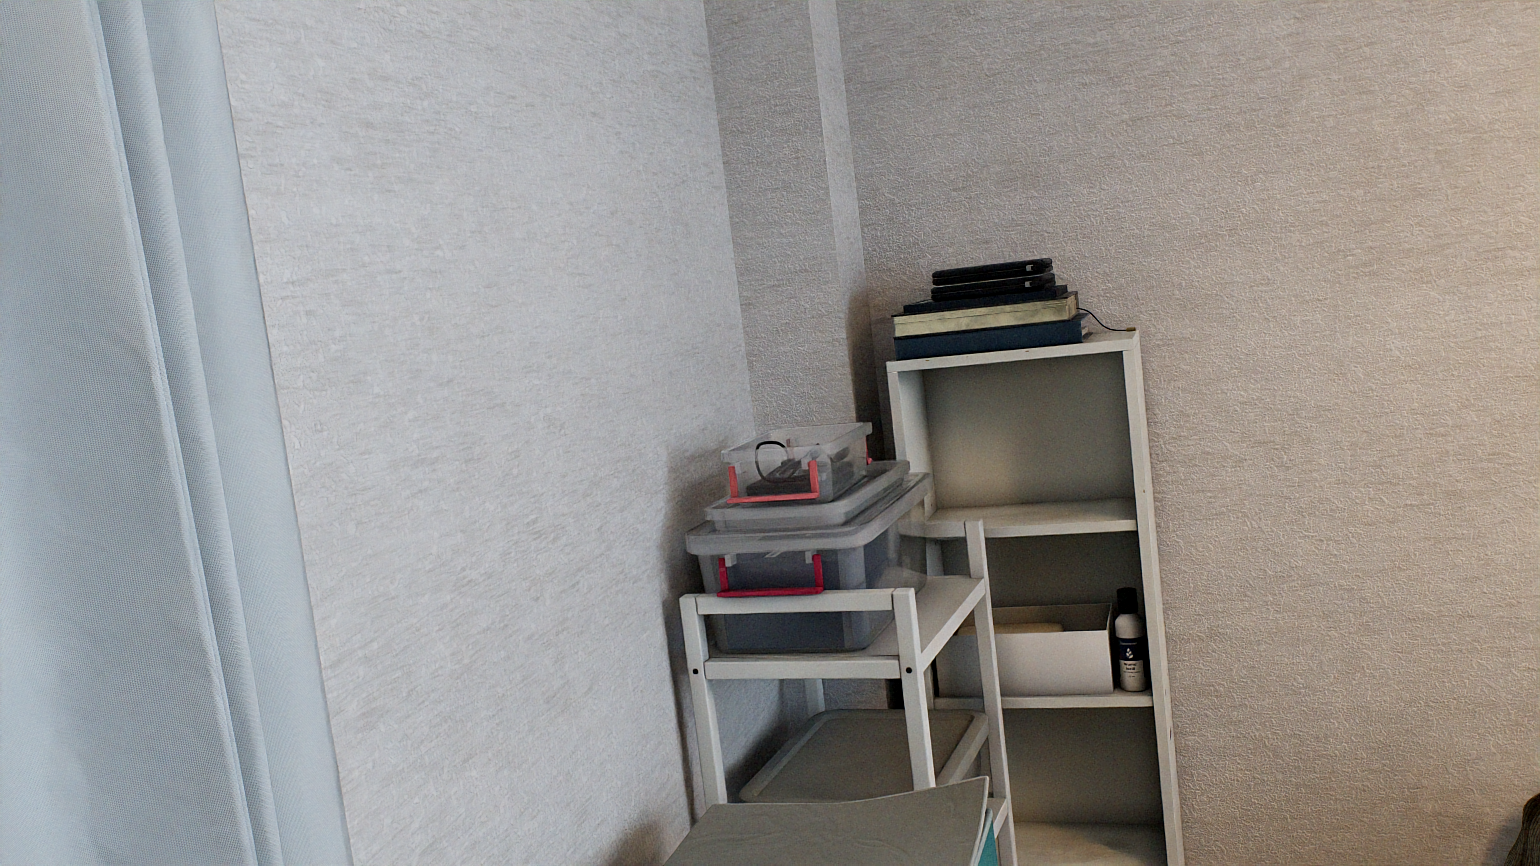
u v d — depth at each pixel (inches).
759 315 83.06
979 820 56.46
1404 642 80.96
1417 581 80.23
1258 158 79.40
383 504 46.40
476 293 53.39
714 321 78.84
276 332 41.77
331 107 45.31
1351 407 79.90
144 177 23.91
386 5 48.90
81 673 23.30
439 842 48.06
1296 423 80.95
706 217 78.90
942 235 85.64
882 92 85.43
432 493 49.33
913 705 64.02
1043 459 85.00
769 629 67.68
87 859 23.62
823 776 72.58
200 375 24.47
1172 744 82.75
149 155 23.88
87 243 22.44
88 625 23.23
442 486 50.00
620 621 63.65
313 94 44.44
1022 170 83.56
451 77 52.83
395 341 47.83
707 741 68.22
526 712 54.62
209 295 26.69
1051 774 87.89
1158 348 82.70
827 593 64.83
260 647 27.57
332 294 44.59
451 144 52.45
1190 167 80.60
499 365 54.68
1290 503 81.73
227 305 26.89
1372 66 76.88
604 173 65.78
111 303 22.57
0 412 22.63
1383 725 82.03
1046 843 85.27
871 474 85.00
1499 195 75.93
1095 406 83.55
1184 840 86.74
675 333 72.95
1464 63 75.47
